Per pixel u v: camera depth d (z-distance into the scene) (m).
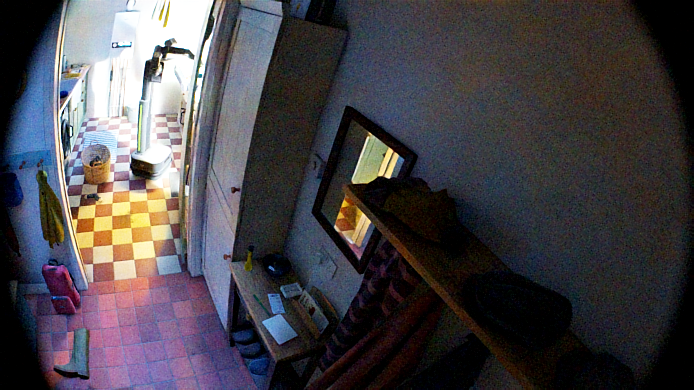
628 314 0.493
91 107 3.635
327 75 1.291
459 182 0.904
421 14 0.931
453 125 0.901
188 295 2.194
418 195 0.785
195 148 1.816
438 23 0.886
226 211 1.621
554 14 0.583
